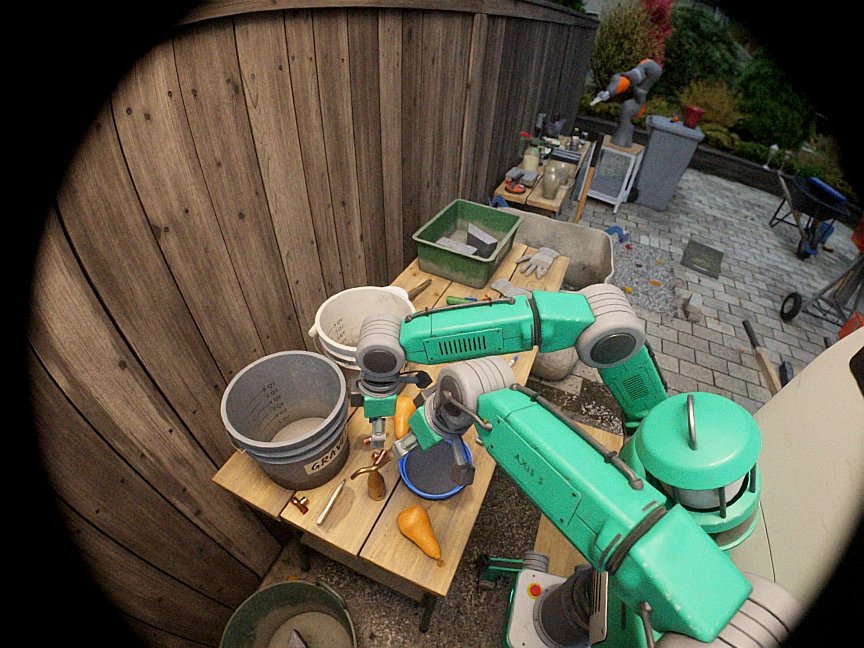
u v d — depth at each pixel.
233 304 0.848
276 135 0.793
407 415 0.987
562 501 0.317
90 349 0.560
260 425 0.887
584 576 0.867
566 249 2.451
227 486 0.851
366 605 1.363
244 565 1.243
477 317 0.527
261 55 0.672
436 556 0.776
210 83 0.601
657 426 0.420
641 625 0.452
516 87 2.367
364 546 0.793
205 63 0.573
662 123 3.686
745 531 0.414
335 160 1.014
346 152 1.046
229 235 0.775
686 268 3.382
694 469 0.364
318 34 0.781
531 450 0.340
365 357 0.529
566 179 2.899
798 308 2.785
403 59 1.127
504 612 1.386
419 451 0.963
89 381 0.572
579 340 0.541
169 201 0.618
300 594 1.202
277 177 0.842
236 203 0.762
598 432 2.011
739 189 5.393
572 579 0.918
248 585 1.258
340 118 0.969
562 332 0.532
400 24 1.039
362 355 0.528
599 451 0.326
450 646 1.289
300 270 1.036
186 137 0.601
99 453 0.619
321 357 0.846
